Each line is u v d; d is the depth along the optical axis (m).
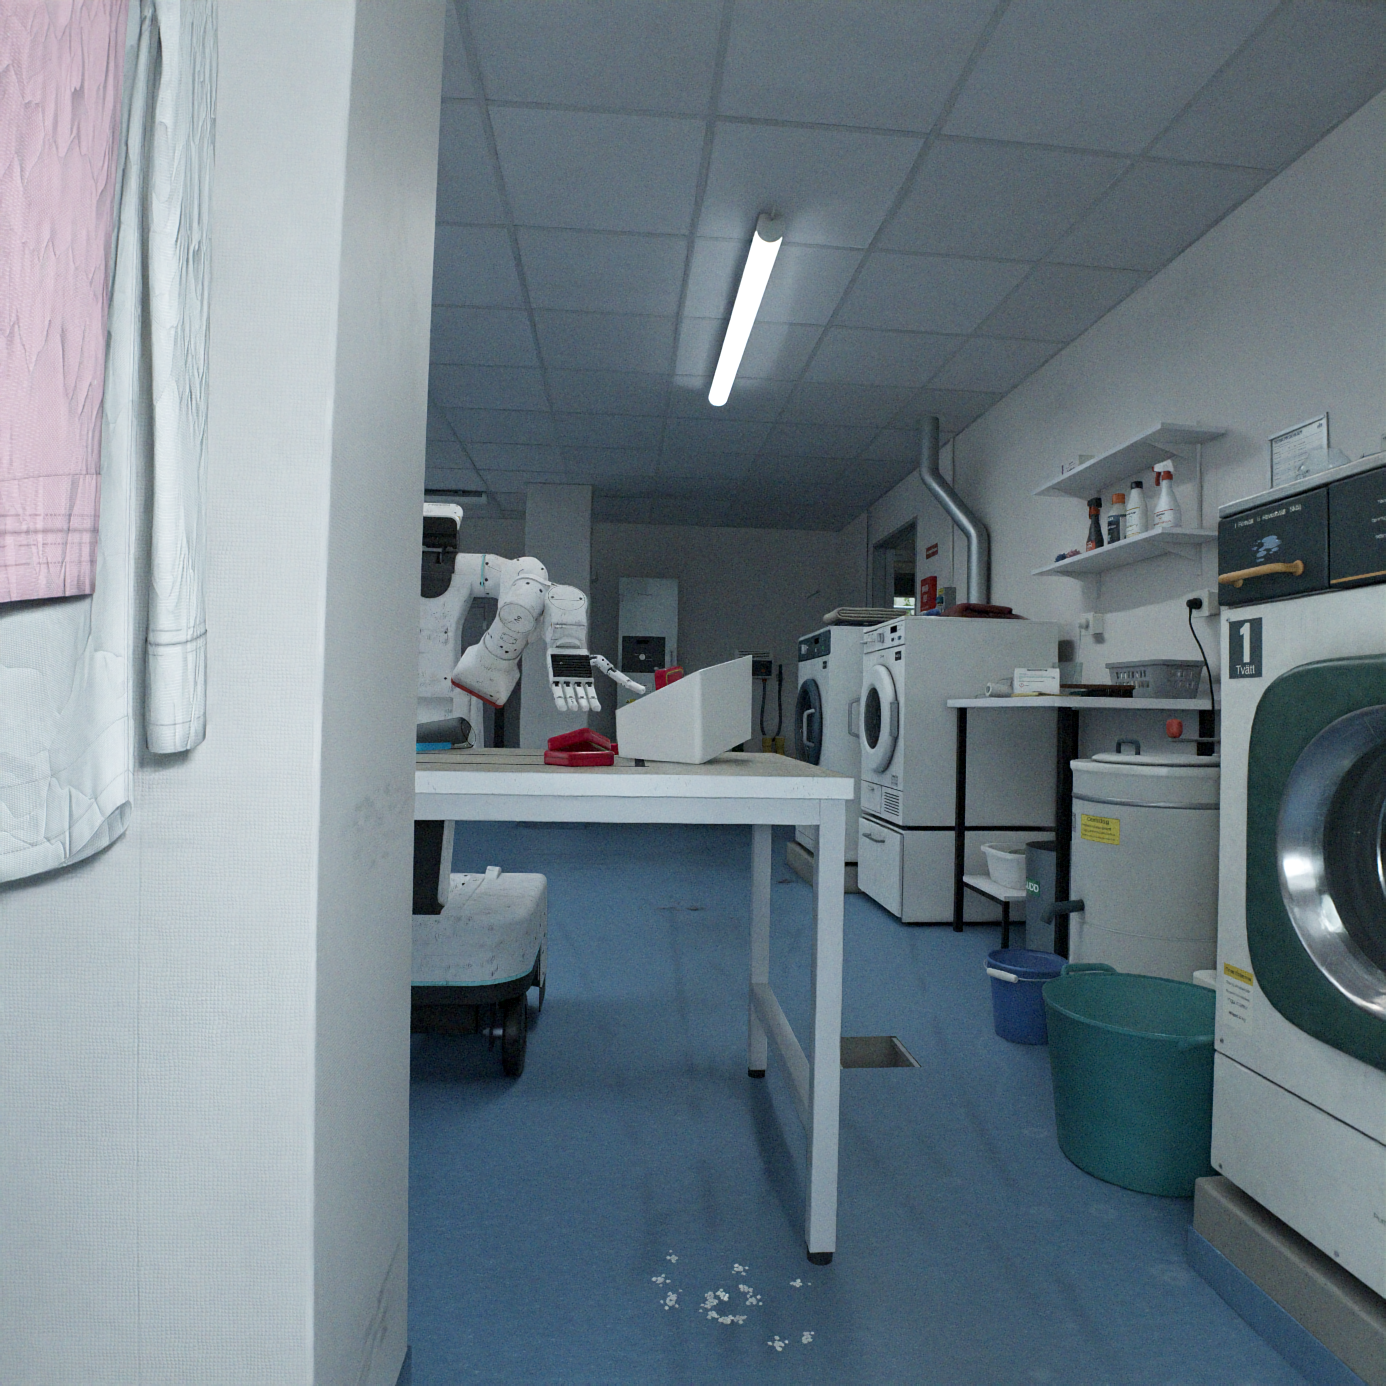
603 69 2.090
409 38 0.891
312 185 0.706
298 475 0.700
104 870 0.680
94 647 0.435
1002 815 3.463
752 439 5.007
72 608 0.449
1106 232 2.747
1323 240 2.236
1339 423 2.188
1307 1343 1.045
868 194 2.591
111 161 0.396
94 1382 0.669
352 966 0.792
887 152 2.387
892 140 2.335
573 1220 1.396
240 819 0.690
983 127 2.267
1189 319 2.805
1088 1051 1.540
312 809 0.695
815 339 3.636
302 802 0.694
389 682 0.904
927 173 2.477
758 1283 1.246
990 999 2.553
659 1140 1.673
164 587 0.449
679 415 4.624
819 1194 1.293
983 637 3.473
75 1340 0.669
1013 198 2.584
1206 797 2.081
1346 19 1.830
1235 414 2.585
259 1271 0.682
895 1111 1.814
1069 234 2.764
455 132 2.335
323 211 0.706
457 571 2.028
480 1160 1.578
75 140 0.375
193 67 0.463
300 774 0.694
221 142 0.700
